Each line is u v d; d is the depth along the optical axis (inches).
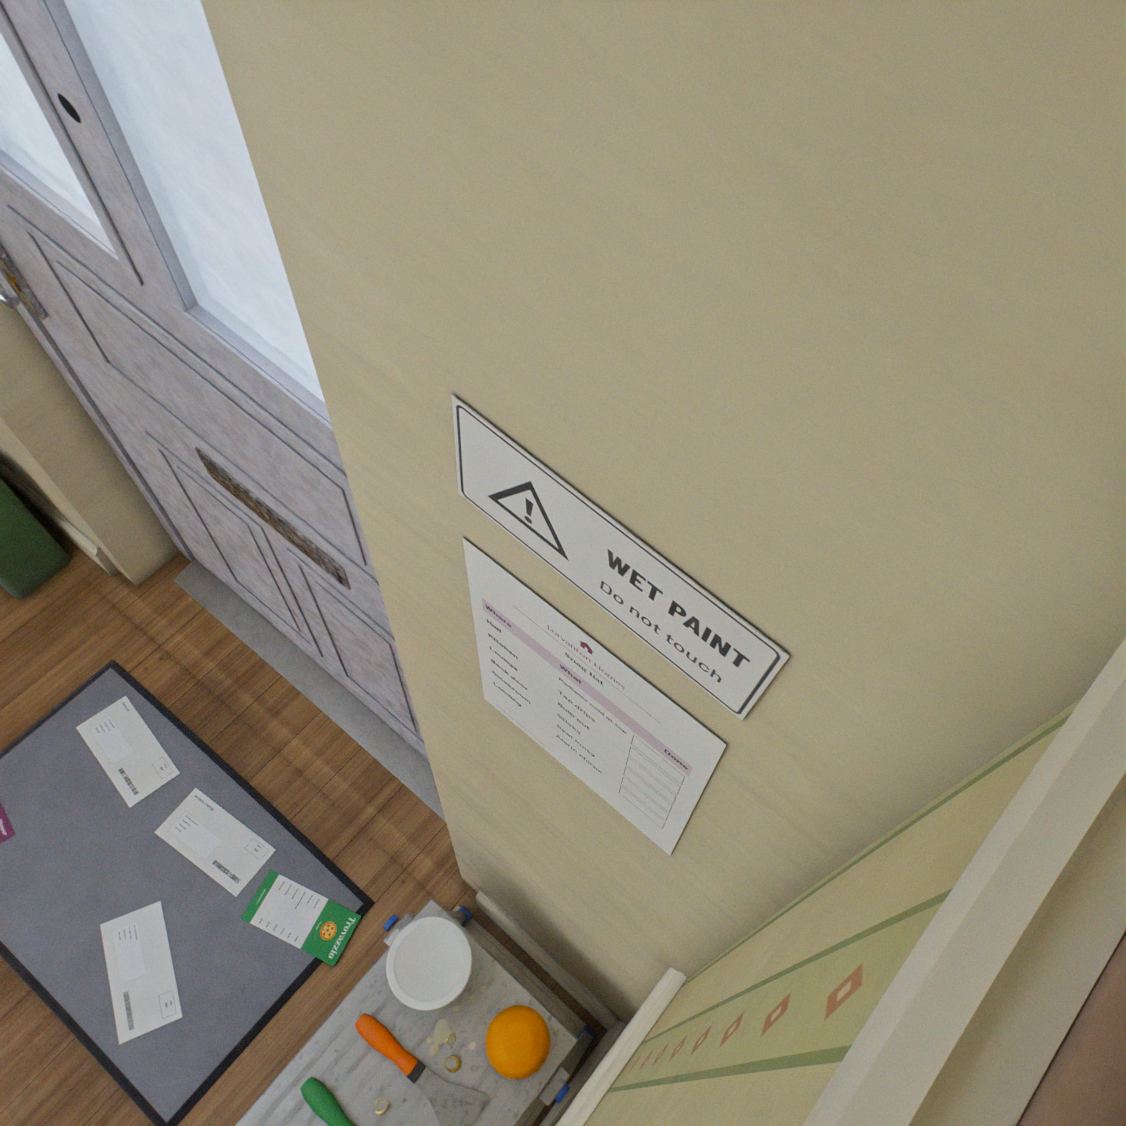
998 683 15.18
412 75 14.52
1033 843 7.60
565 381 17.39
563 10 11.86
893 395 12.47
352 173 17.44
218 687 90.90
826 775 21.49
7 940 81.51
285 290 38.13
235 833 85.23
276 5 15.64
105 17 32.78
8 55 40.34
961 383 11.66
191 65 31.13
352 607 64.84
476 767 47.13
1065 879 7.63
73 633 92.68
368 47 14.79
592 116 12.66
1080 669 13.78
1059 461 11.54
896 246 10.96
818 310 12.31
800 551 16.17
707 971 39.57
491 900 79.27
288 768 87.97
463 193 15.61
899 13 9.32
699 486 16.83
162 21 30.52
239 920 82.45
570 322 16.04
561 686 29.35
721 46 10.75
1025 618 13.76
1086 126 8.94
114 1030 79.03
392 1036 60.76
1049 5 8.52
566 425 18.44
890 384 12.37
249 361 44.60
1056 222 9.66
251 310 41.96
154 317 49.72
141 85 34.36
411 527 28.71
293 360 42.76
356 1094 59.99
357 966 81.43
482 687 36.02
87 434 78.52
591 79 12.26
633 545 19.80
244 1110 77.20
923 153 10.05
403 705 76.93
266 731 89.31
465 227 16.21
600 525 20.17
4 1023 79.33
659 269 13.73
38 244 54.24
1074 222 9.56
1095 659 13.45
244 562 79.29
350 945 82.07
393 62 14.62
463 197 15.69
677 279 13.62
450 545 27.52
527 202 14.69
